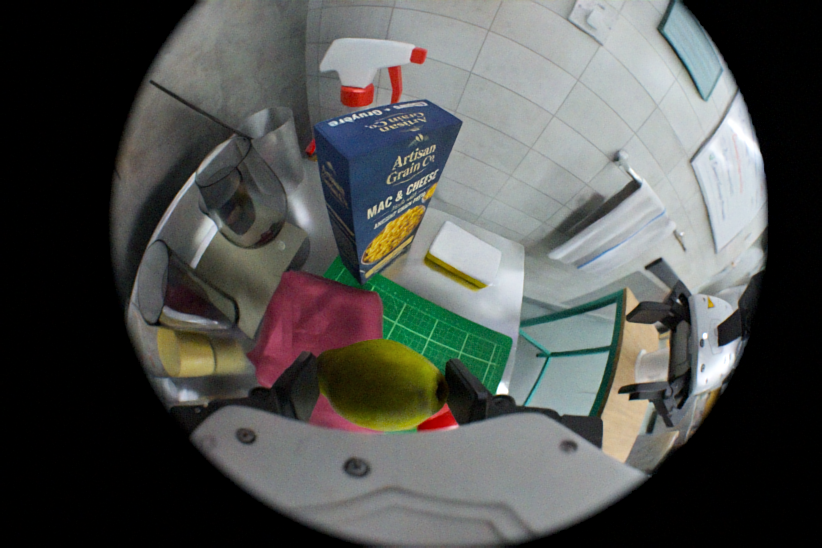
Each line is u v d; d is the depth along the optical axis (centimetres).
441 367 21.5
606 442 13.0
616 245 43.6
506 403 5.6
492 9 19.8
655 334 34.7
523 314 114.0
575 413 76.0
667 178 28.6
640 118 23.5
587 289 86.7
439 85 35.5
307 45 28.6
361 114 10.6
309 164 32.8
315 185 30.8
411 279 27.5
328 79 37.2
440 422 12.5
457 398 7.4
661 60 10.5
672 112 16.8
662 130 21.6
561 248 53.5
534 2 16.0
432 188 19.7
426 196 20.0
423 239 31.6
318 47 29.5
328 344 17.8
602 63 19.9
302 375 5.7
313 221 27.3
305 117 46.1
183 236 12.5
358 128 9.6
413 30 26.1
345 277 24.4
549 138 37.7
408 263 28.7
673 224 30.2
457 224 35.2
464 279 29.8
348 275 24.7
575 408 78.6
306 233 25.8
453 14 22.2
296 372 5.5
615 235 42.8
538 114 34.4
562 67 24.6
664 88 14.6
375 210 13.4
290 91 34.5
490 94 34.4
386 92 39.0
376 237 16.9
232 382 10.0
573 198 47.9
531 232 64.5
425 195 19.5
